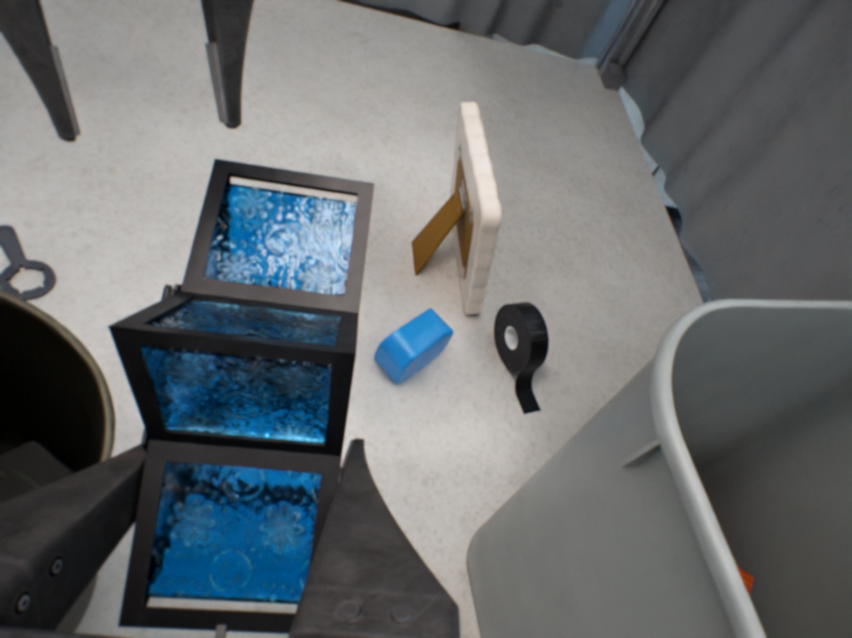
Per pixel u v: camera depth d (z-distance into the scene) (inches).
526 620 17.26
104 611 18.71
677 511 10.49
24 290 23.50
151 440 6.63
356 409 25.17
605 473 12.79
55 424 15.06
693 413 18.05
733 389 17.03
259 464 6.79
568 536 14.51
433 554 22.76
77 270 24.88
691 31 41.45
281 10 39.72
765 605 23.26
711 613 9.76
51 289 24.03
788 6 33.23
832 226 28.54
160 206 27.95
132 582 6.44
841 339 15.59
